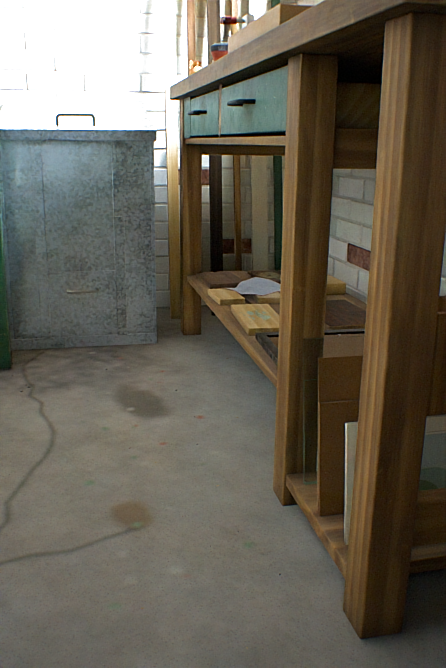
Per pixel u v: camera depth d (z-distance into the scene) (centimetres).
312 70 111.6
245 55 133.6
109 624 100.1
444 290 172.9
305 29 99.1
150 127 223.2
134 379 204.9
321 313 124.1
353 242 230.0
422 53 75.4
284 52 110.3
